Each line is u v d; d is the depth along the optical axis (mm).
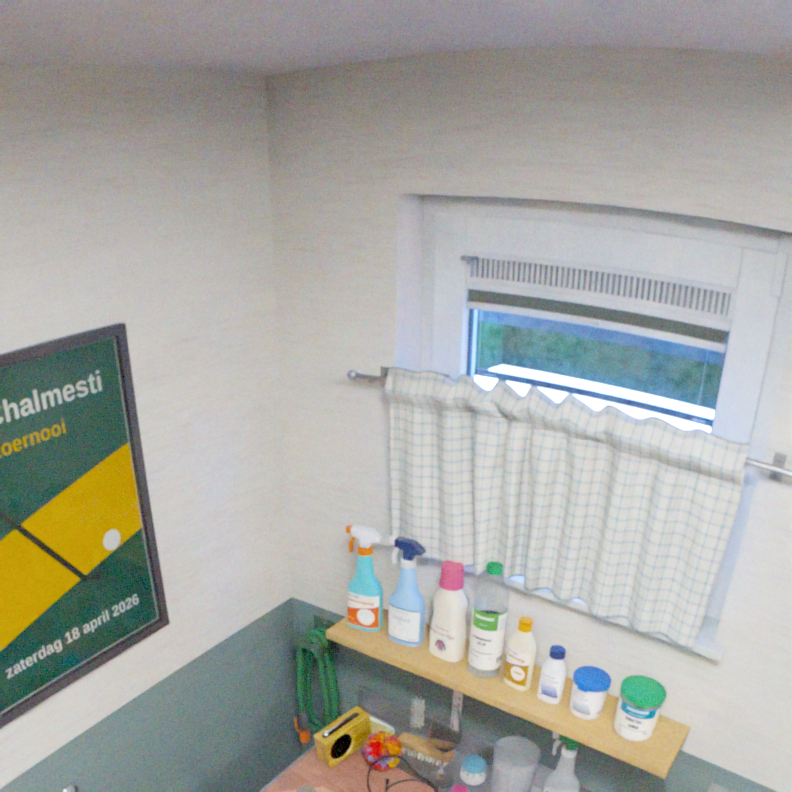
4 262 1072
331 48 1038
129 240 1242
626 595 1446
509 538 1523
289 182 1405
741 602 1327
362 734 1997
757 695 1401
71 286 1195
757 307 1083
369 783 1938
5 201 1017
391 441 1579
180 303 1407
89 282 1220
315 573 2030
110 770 1803
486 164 1153
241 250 1464
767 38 700
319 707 2332
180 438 1570
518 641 1583
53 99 981
